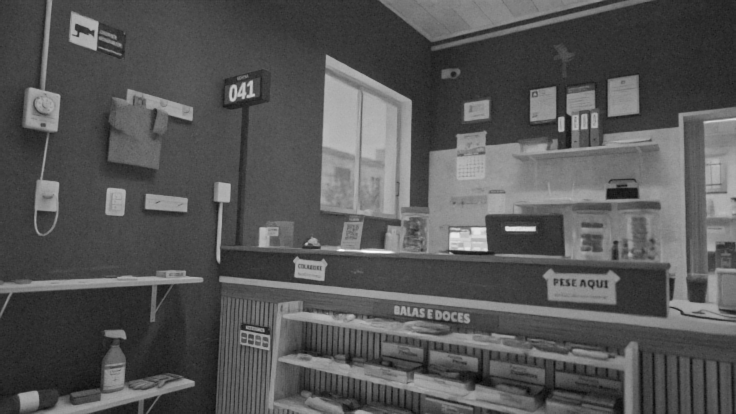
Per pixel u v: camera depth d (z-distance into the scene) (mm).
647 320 1334
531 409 1374
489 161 4207
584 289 1432
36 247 1844
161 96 2288
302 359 1919
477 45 4361
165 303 2283
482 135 4263
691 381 1275
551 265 1492
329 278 1991
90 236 2009
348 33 3532
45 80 1882
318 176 3221
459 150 4379
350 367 1776
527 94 4062
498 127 4185
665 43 3509
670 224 3401
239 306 2306
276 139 2907
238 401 2253
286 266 2136
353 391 1884
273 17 2907
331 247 2057
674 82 3457
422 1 3930
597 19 3790
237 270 2320
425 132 4500
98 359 2025
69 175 1946
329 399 1819
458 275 1666
